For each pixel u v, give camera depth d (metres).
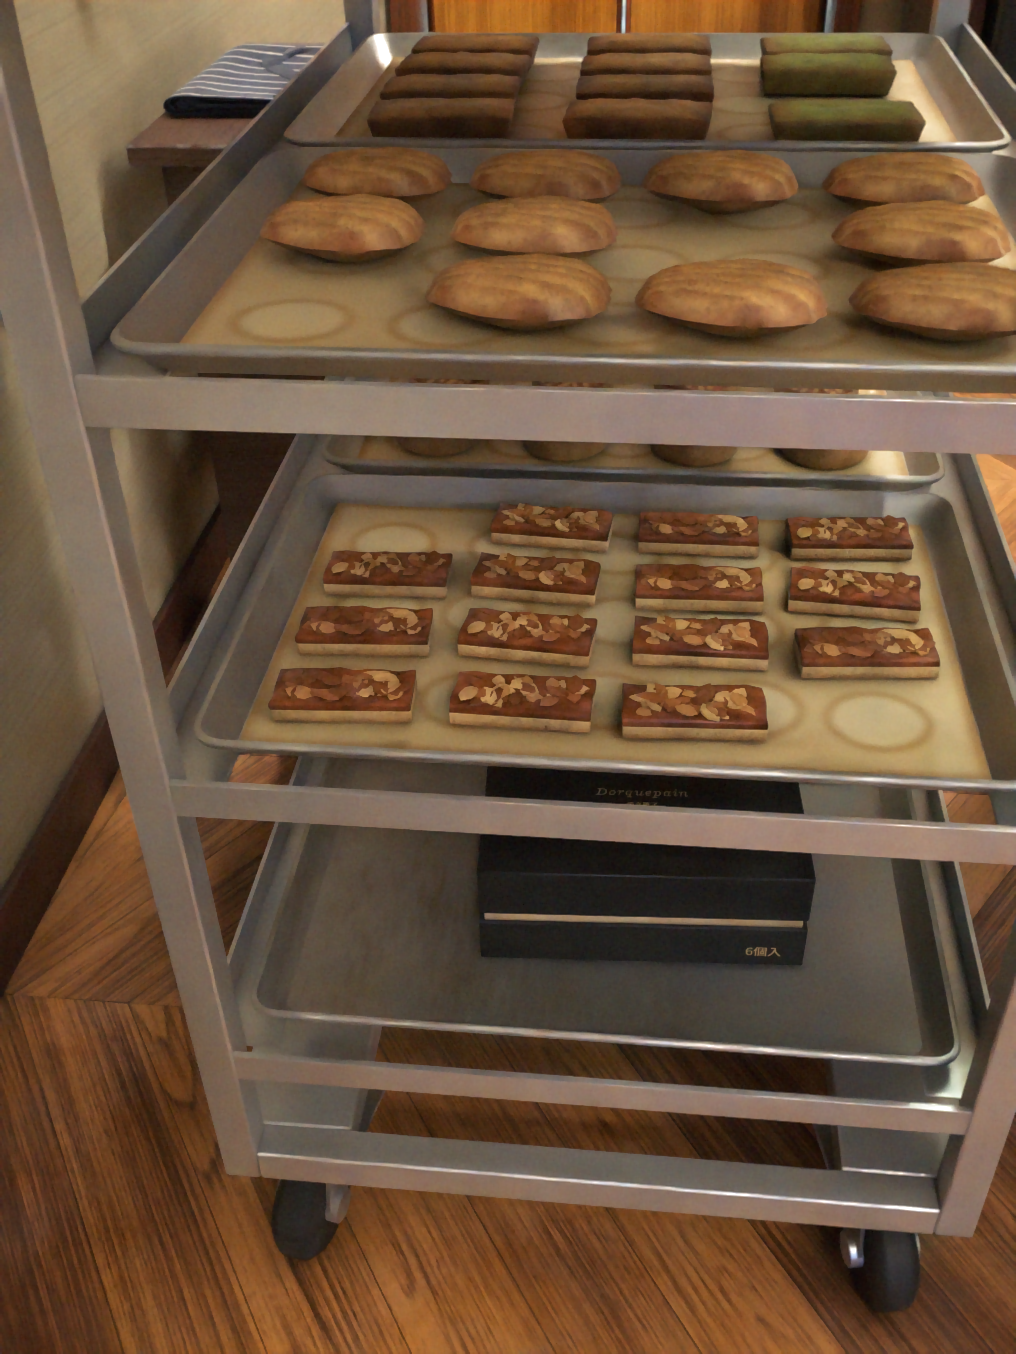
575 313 0.526
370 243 0.593
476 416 0.483
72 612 1.161
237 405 0.490
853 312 0.559
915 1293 0.796
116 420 0.499
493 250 0.594
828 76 0.824
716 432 0.477
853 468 0.864
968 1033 0.755
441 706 0.674
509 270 0.534
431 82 0.806
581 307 0.526
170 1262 0.866
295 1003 0.781
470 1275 0.855
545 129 0.792
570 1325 0.828
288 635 0.727
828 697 0.673
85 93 1.138
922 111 0.806
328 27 1.937
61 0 1.086
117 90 1.204
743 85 0.866
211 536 1.495
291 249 0.610
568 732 0.656
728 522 0.787
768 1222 0.880
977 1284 0.844
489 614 0.716
